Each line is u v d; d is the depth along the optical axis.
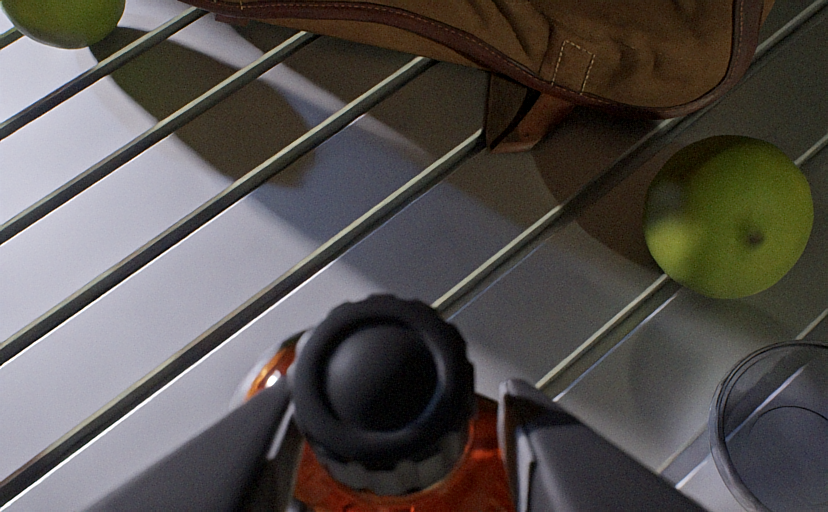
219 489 0.111
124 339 0.381
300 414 0.137
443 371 0.139
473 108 0.430
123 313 0.387
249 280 0.392
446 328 0.143
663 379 0.357
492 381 0.361
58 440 0.361
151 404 0.366
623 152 0.412
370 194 0.410
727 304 0.371
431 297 0.382
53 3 0.412
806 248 0.382
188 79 0.451
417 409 0.136
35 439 0.361
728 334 0.365
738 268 0.323
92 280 0.397
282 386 0.155
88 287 0.396
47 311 0.390
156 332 0.382
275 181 0.417
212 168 0.423
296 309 0.383
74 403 0.368
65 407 0.368
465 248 0.392
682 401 0.352
